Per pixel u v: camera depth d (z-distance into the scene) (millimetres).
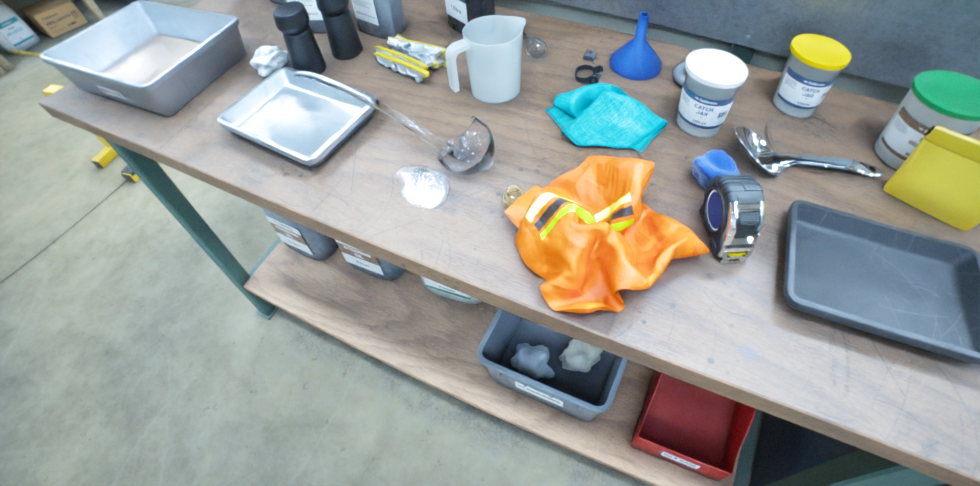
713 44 853
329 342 1490
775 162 642
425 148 690
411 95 768
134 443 1303
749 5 721
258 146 713
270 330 1520
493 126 712
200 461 1270
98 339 1514
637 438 1022
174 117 774
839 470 627
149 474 1250
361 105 744
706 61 627
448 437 1304
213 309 1573
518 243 565
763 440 1213
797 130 690
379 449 1288
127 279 1662
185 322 1545
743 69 613
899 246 545
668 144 677
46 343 1511
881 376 460
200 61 786
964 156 516
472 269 563
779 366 474
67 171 2045
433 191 638
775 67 829
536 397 1128
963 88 566
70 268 1703
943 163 535
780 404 453
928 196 567
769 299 522
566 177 612
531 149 680
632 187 547
